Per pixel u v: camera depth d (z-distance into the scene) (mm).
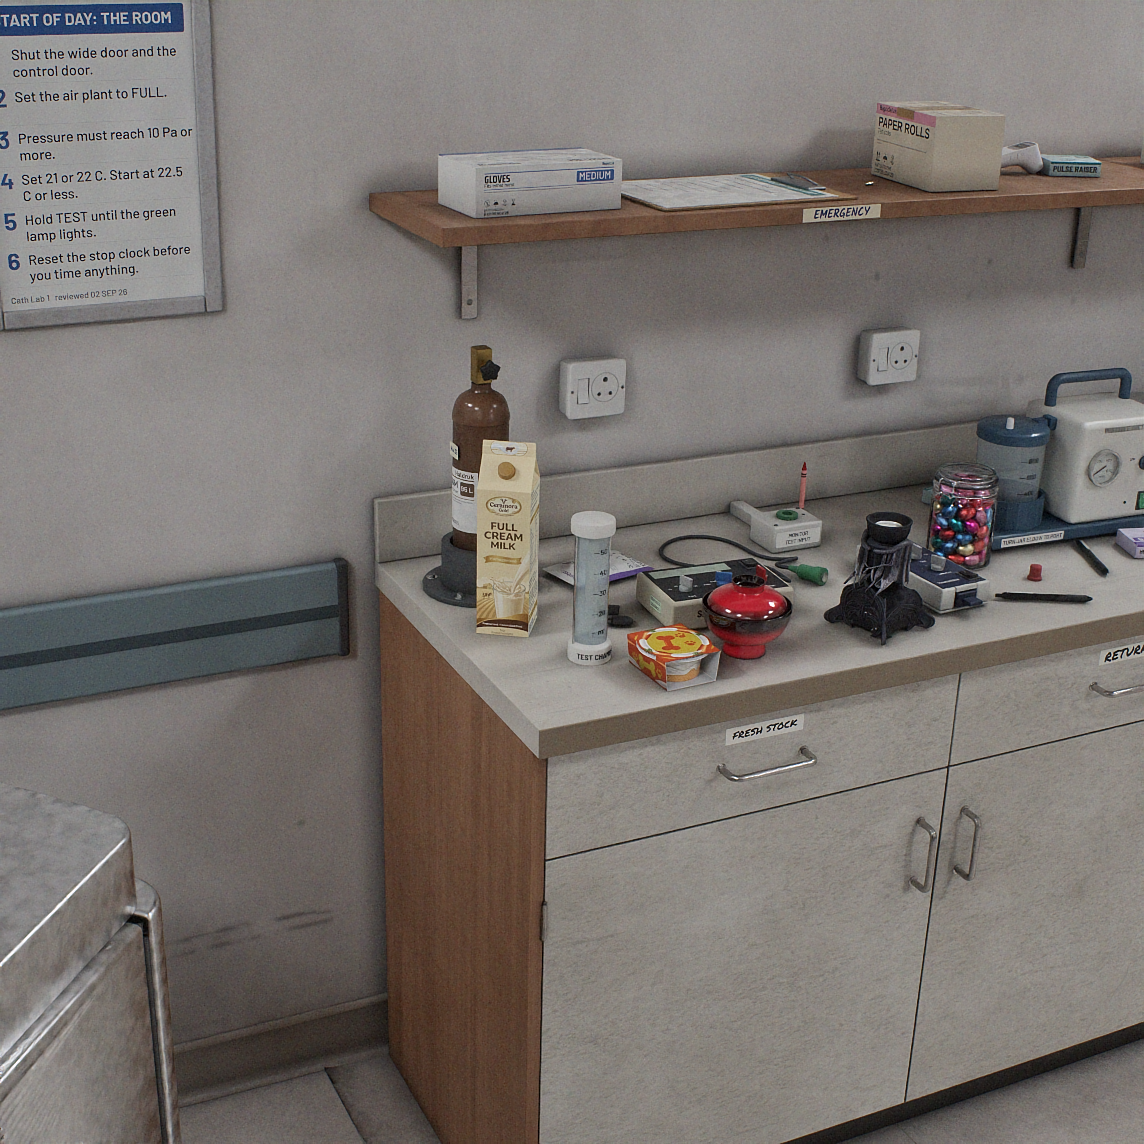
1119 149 2898
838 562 2587
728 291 2656
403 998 2739
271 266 2323
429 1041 2643
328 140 2296
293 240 2324
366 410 2461
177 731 2510
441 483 2556
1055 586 2519
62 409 2267
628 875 2217
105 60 2127
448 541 2434
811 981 2440
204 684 2503
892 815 2391
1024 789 2493
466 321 2480
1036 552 2648
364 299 2399
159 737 2501
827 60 2587
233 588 2445
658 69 2470
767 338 2719
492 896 2283
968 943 2561
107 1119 1654
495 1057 2367
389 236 2382
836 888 2394
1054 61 2773
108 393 2287
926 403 2909
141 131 2178
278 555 2481
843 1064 2535
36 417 2256
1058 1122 2743
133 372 2292
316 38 2239
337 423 2448
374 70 2289
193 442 2364
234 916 2667
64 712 2422
